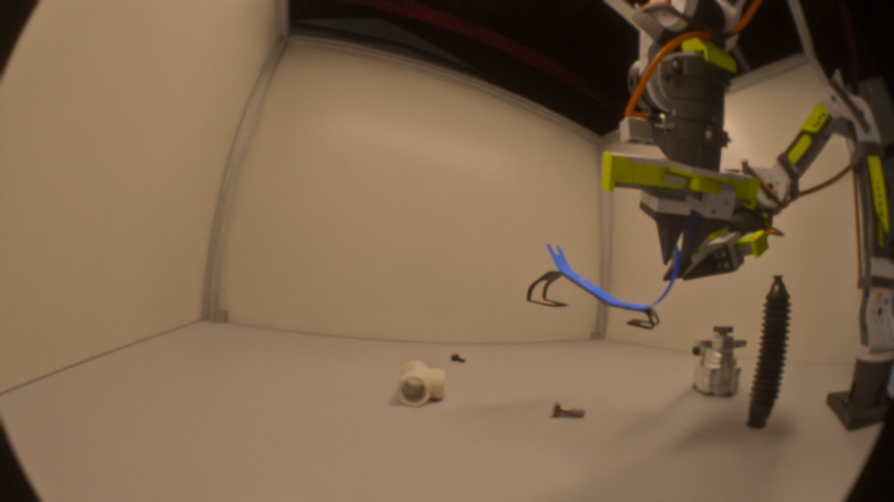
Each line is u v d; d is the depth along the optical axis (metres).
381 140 0.758
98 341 0.169
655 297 0.808
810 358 0.257
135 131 0.214
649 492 0.134
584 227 1.014
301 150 0.677
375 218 0.737
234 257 0.597
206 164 0.465
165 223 0.346
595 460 0.200
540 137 0.973
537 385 0.441
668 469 0.156
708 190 0.174
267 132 0.644
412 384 0.397
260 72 0.607
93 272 0.169
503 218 0.879
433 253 0.787
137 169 0.241
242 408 0.225
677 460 0.165
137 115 0.208
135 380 0.174
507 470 0.197
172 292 0.387
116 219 0.212
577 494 0.154
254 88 0.604
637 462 0.181
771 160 0.424
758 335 0.439
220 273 0.578
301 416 0.248
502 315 0.851
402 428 0.265
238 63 0.461
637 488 0.143
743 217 0.260
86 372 0.122
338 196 0.706
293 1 1.655
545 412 0.326
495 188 0.878
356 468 0.181
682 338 0.681
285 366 0.388
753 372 0.344
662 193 0.206
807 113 0.265
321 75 0.705
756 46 0.813
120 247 0.227
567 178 1.003
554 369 0.548
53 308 0.092
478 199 0.853
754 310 0.467
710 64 0.131
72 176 0.115
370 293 0.717
